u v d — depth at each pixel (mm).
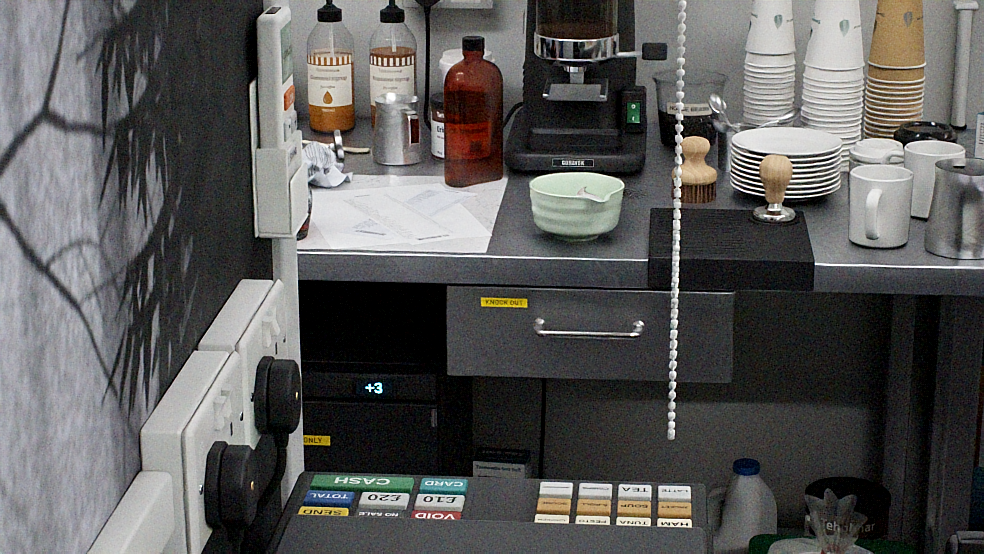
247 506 1240
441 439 2817
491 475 3306
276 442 1409
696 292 2588
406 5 3241
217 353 1332
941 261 2560
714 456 3476
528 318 2616
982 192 2548
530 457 3335
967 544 1431
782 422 3447
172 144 1271
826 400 3428
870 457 3452
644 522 1475
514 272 2591
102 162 1112
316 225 2710
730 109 3291
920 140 2917
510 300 2610
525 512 1504
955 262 2556
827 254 2590
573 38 2913
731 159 2870
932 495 3373
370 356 2812
